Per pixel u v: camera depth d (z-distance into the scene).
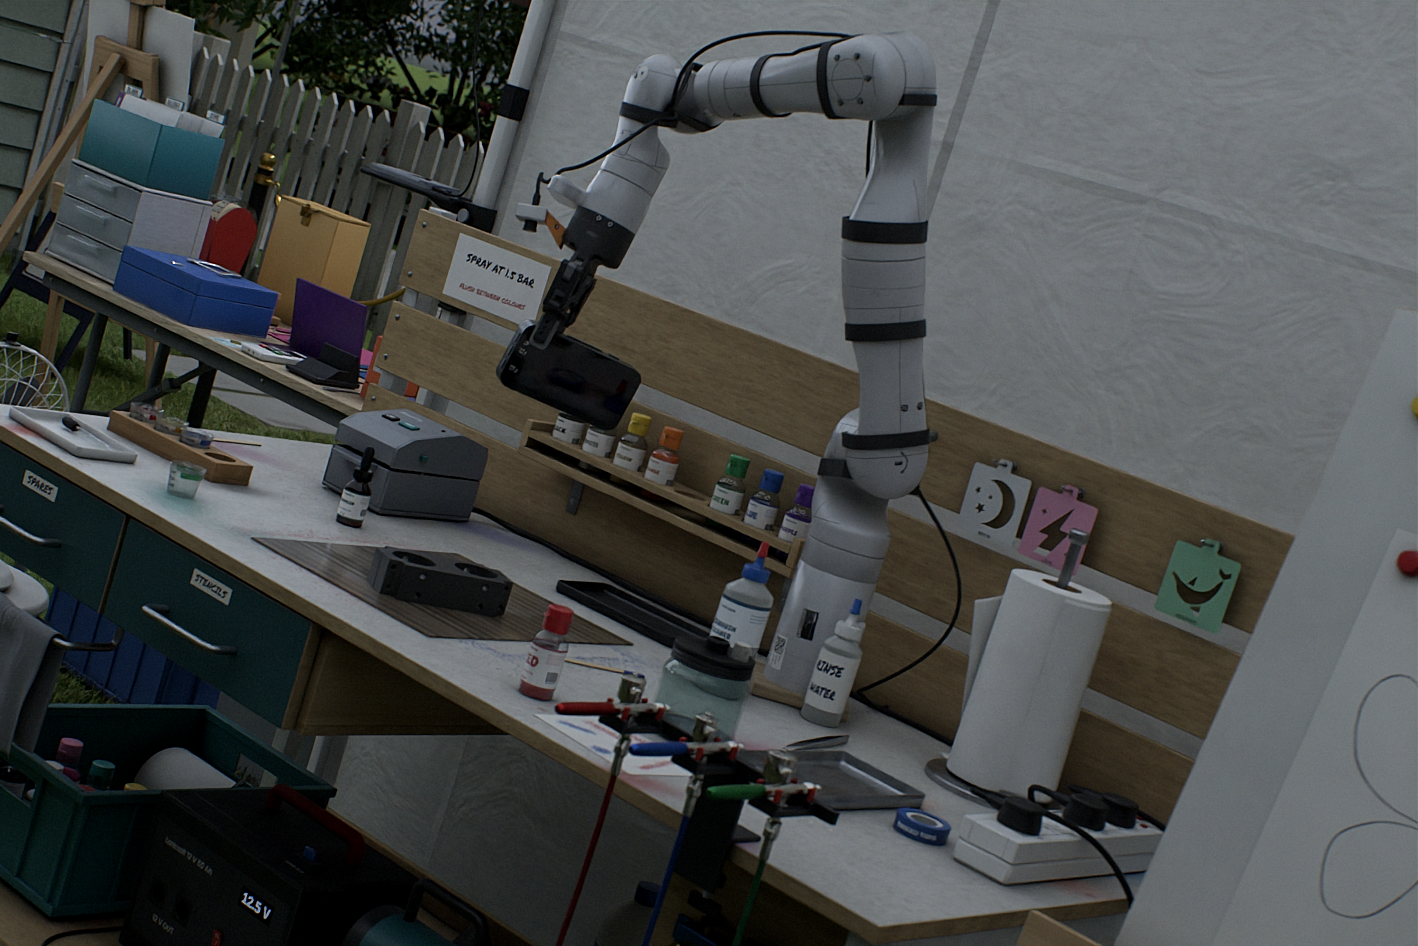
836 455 2.566
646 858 3.179
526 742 2.160
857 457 2.515
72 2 9.268
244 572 2.443
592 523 3.007
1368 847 1.789
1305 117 2.645
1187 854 1.875
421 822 3.466
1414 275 2.545
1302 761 1.838
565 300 2.601
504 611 2.556
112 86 5.127
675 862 1.969
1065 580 2.416
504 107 3.434
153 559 2.550
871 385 2.495
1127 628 2.494
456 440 2.958
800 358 2.812
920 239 2.472
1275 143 2.666
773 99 2.509
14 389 3.133
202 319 4.165
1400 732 1.798
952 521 2.905
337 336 4.170
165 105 4.471
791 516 2.727
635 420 2.905
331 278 4.526
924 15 3.002
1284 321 2.640
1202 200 2.720
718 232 3.193
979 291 2.909
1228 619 2.419
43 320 8.256
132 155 4.361
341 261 4.531
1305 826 1.823
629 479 2.868
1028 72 2.891
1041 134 2.871
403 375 3.262
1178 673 2.450
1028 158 2.880
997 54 2.923
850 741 2.484
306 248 4.547
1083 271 2.815
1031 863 2.136
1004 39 2.918
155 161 4.325
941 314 2.943
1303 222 2.635
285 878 2.593
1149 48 2.784
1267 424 2.642
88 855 2.781
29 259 4.448
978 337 2.904
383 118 9.060
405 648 2.301
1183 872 1.873
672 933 2.195
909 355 2.497
